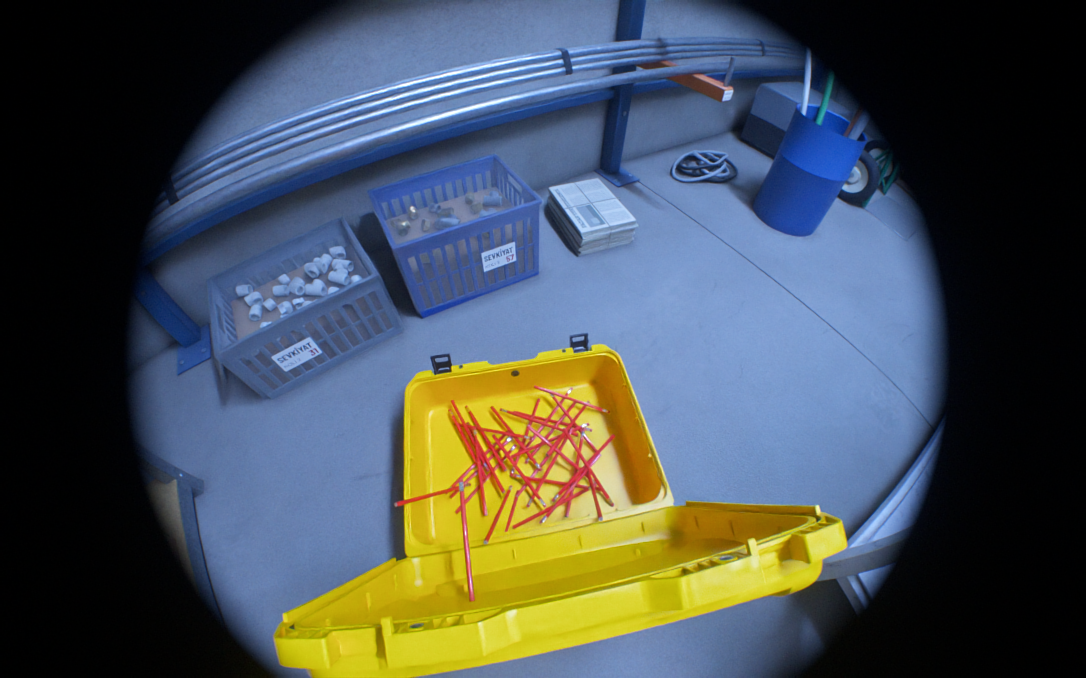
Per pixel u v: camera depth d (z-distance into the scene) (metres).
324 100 0.811
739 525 0.416
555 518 0.721
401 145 0.982
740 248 1.215
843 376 0.920
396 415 0.864
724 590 0.234
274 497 0.746
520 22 0.914
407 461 0.666
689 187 1.432
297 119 0.671
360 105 0.719
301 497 0.749
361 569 0.673
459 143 1.102
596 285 1.108
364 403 0.881
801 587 0.269
